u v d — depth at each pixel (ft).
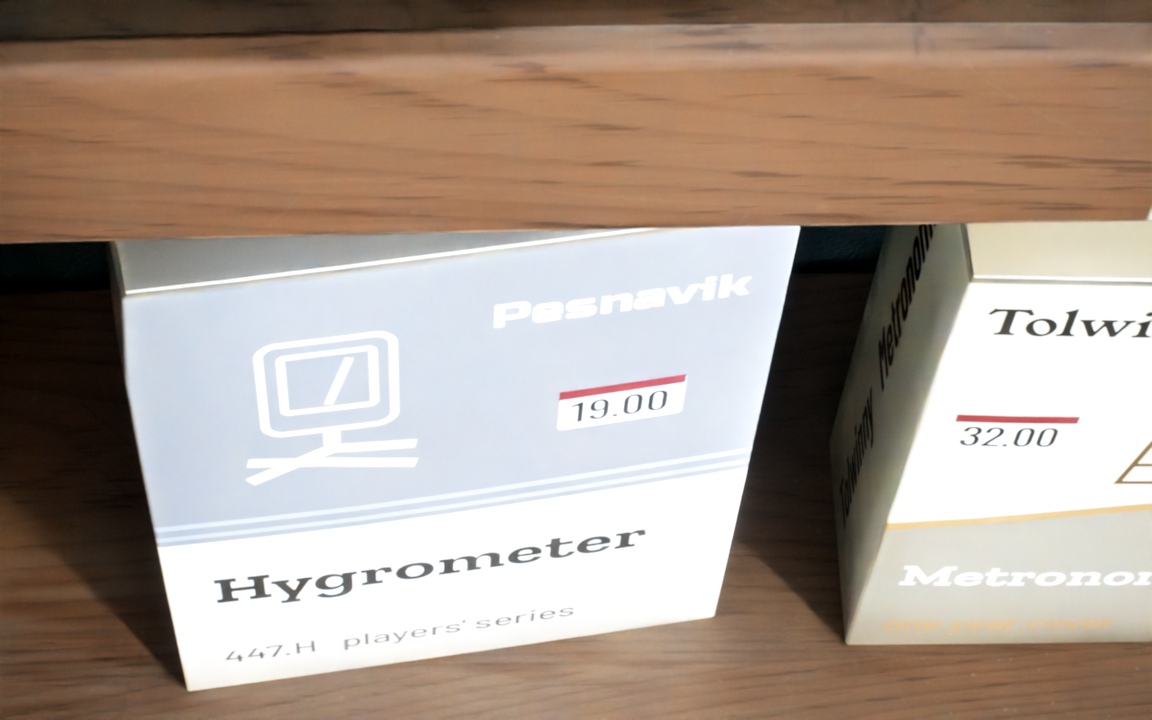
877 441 1.738
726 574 1.914
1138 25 0.888
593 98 0.882
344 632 1.800
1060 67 0.881
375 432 1.562
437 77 0.867
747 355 1.569
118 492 1.925
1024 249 1.483
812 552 1.926
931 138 0.913
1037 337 1.518
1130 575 1.795
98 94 0.864
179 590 1.702
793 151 0.916
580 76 0.871
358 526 1.662
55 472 1.931
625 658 1.875
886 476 1.711
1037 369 1.548
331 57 0.863
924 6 0.936
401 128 0.891
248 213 0.930
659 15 0.927
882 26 0.881
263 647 1.799
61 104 0.867
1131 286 1.474
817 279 2.051
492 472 1.632
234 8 0.920
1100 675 1.884
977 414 1.595
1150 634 1.886
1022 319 1.502
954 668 1.883
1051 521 1.720
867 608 1.833
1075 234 1.489
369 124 0.888
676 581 1.827
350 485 1.613
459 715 1.846
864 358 1.801
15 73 0.855
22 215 0.922
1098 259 1.480
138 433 1.520
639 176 0.924
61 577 1.886
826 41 0.875
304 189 0.919
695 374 1.576
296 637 1.794
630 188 0.930
